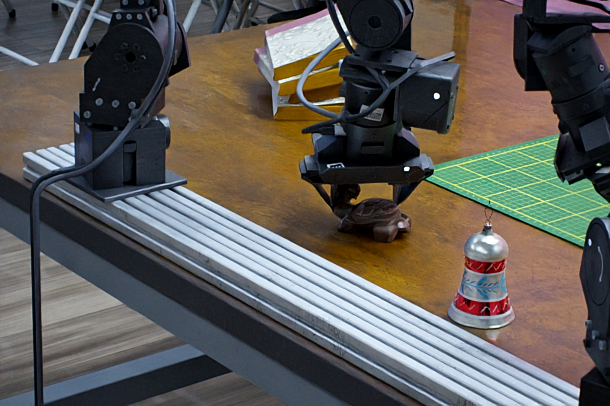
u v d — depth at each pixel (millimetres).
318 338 1663
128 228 1901
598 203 2039
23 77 2447
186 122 2282
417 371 1555
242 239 1829
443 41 2686
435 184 2087
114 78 1902
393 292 1789
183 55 1954
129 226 1903
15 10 5530
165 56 1816
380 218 1916
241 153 2175
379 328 1638
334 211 1958
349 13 1821
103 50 1894
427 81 1824
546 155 2193
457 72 1851
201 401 3131
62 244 2022
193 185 2063
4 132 2223
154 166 1951
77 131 1974
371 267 1848
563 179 1572
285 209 1999
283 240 1830
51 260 3711
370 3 1812
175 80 2455
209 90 2415
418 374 1554
